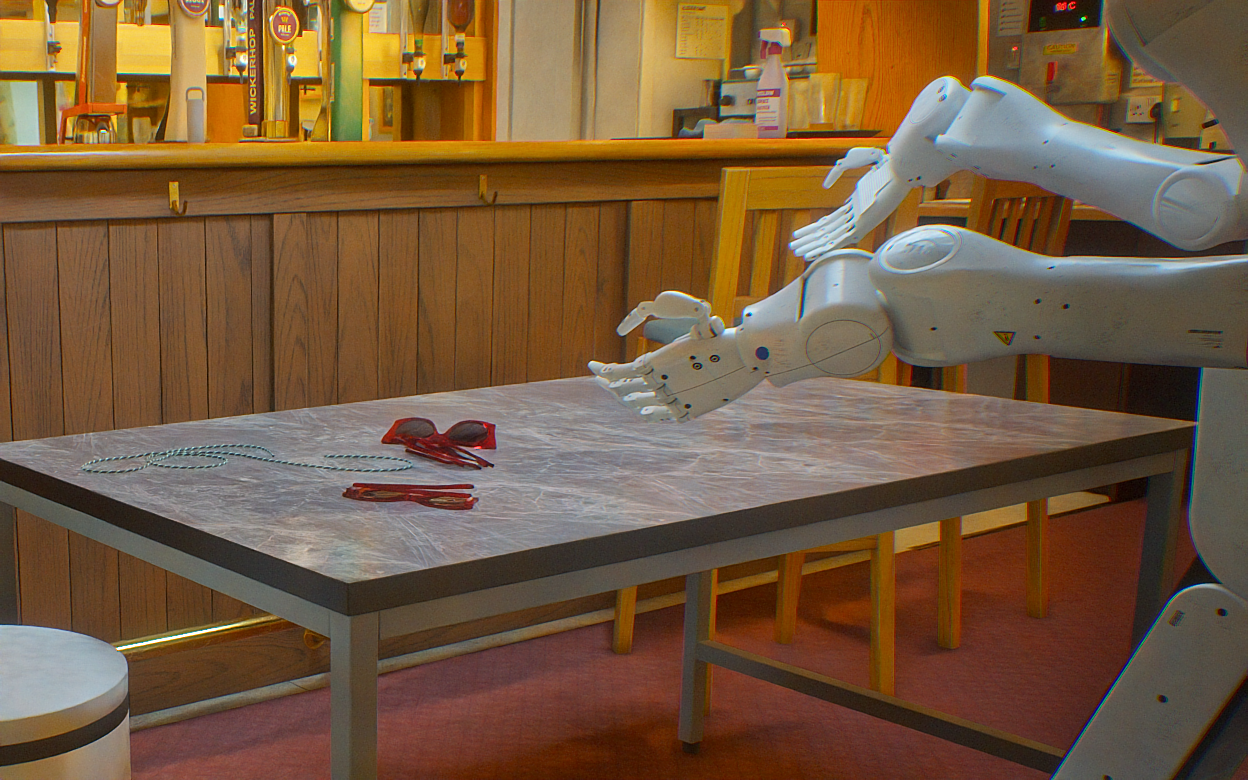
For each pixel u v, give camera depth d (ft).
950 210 17.116
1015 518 15.371
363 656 4.576
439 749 9.593
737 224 9.501
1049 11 17.526
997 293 4.071
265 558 4.812
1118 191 5.568
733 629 11.929
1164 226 5.428
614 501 5.459
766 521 5.383
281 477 5.967
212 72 15.917
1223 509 4.337
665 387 4.827
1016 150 5.910
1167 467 6.801
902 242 4.316
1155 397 16.103
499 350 11.466
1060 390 16.498
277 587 4.775
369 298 10.734
